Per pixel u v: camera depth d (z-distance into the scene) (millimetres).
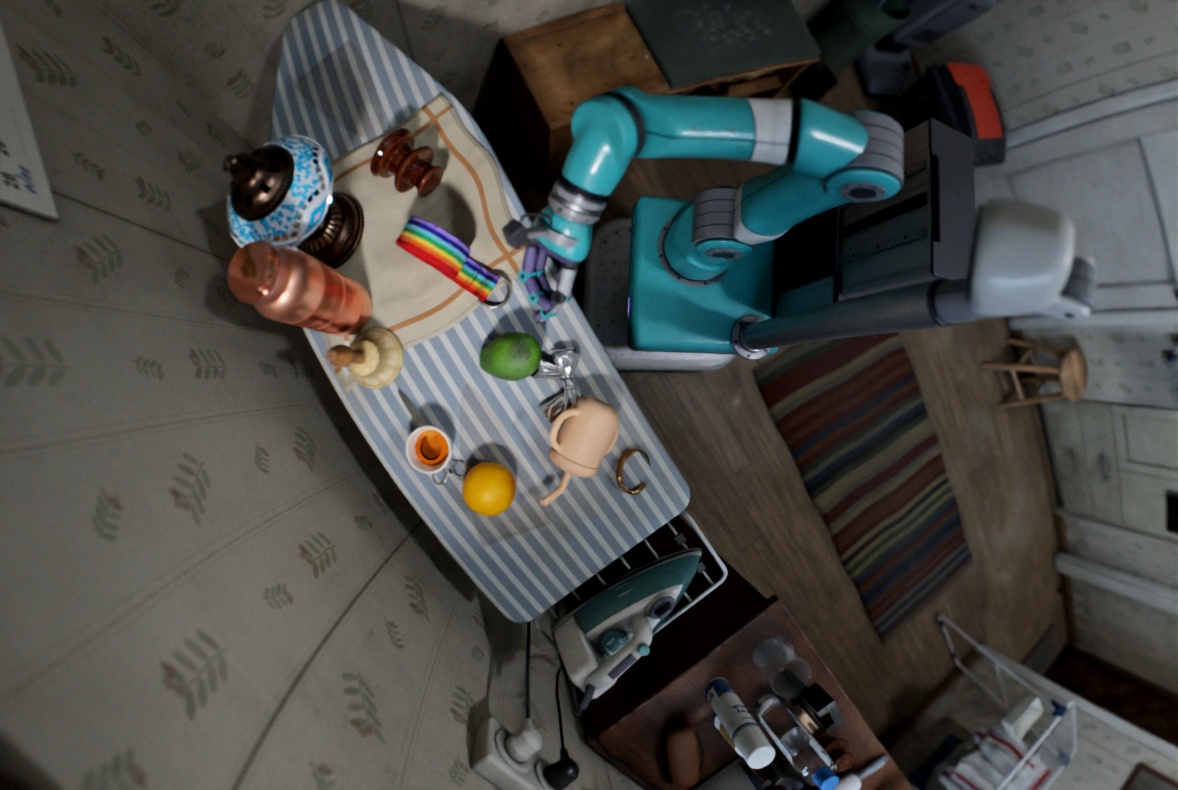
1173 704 2455
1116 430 2115
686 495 725
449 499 553
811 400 1786
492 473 526
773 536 1817
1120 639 2834
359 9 352
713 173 1443
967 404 2223
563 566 648
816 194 480
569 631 627
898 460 2053
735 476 1696
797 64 1096
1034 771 1549
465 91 829
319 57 298
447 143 454
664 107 349
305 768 194
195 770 97
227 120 307
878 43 1512
